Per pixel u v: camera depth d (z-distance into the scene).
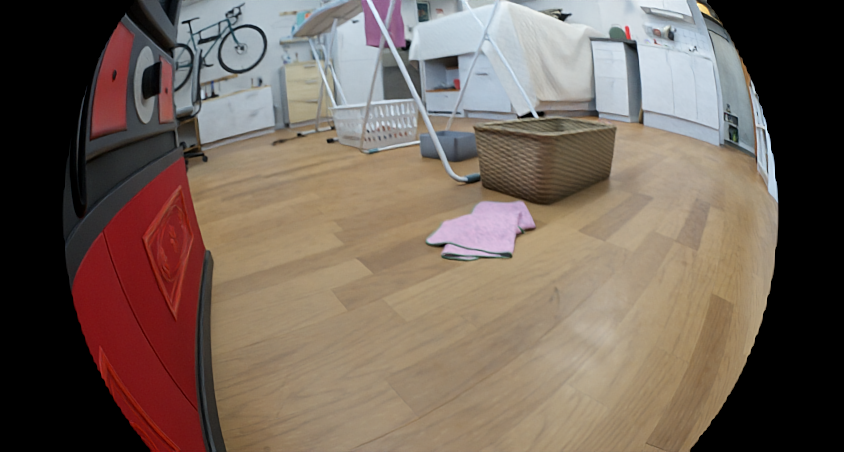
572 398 0.250
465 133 1.279
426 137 1.254
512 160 0.757
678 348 0.258
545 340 0.338
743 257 0.362
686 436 0.125
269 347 0.349
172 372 0.171
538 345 0.332
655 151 1.351
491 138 0.790
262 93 3.296
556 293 0.420
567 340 0.330
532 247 0.551
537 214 0.685
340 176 1.117
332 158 1.453
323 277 0.507
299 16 2.055
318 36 2.269
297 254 0.587
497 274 0.483
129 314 0.132
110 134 0.134
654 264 0.440
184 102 3.079
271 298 0.452
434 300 0.436
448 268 0.512
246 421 0.234
